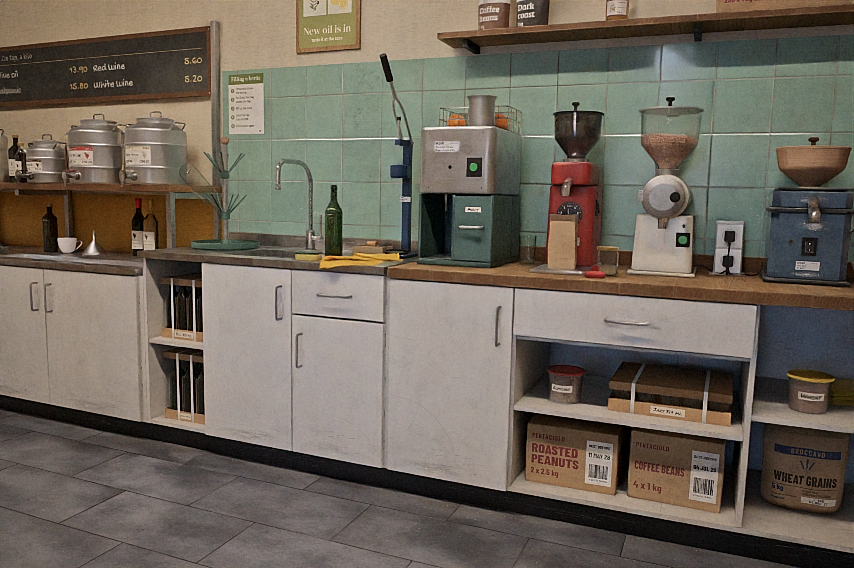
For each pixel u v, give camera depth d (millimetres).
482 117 2577
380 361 2584
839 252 2206
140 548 2195
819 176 2252
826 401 2151
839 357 2498
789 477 2273
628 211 2747
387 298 2566
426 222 2693
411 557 2183
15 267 3304
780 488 2294
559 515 2448
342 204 3242
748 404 2123
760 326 2590
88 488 2628
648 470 2346
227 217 3215
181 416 3080
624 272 2511
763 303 2053
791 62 2471
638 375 2444
